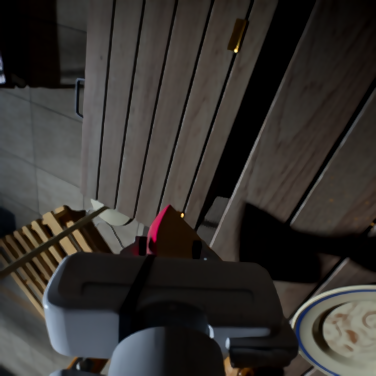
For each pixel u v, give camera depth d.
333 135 0.223
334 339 0.313
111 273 0.185
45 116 1.323
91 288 0.171
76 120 1.252
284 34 0.779
